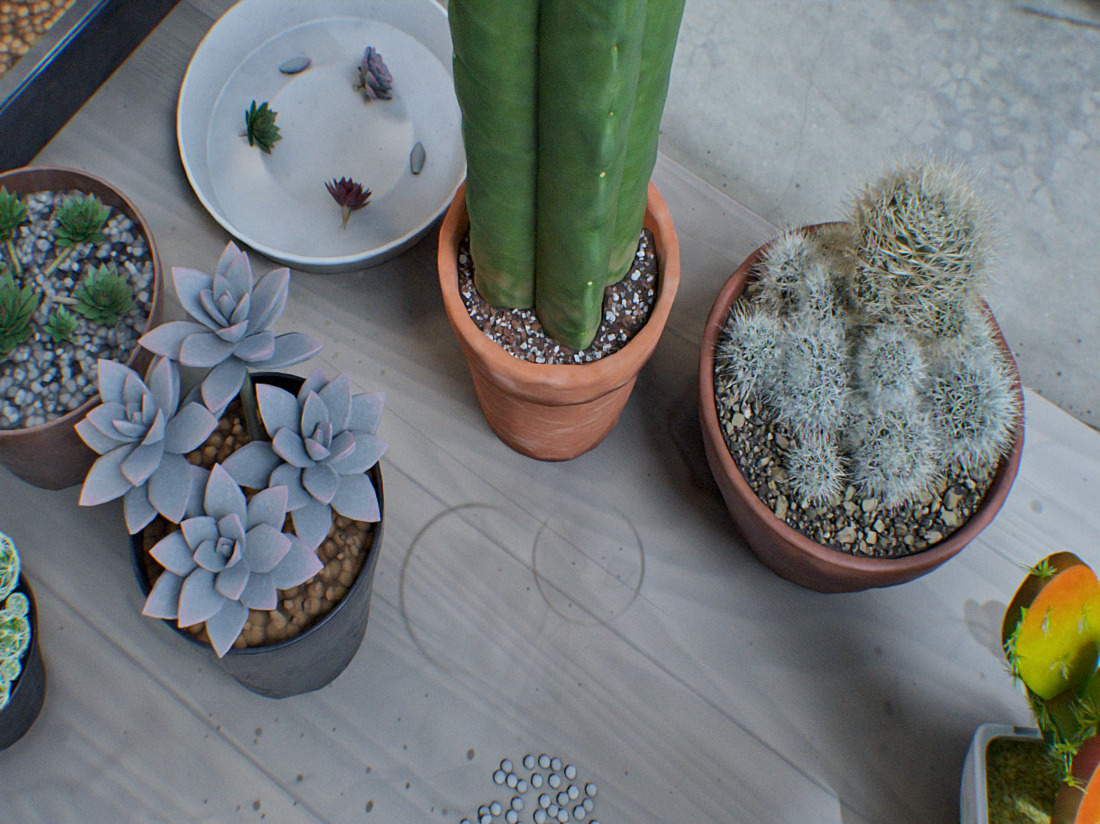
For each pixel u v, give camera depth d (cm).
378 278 67.1
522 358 55.3
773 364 56.1
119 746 56.8
